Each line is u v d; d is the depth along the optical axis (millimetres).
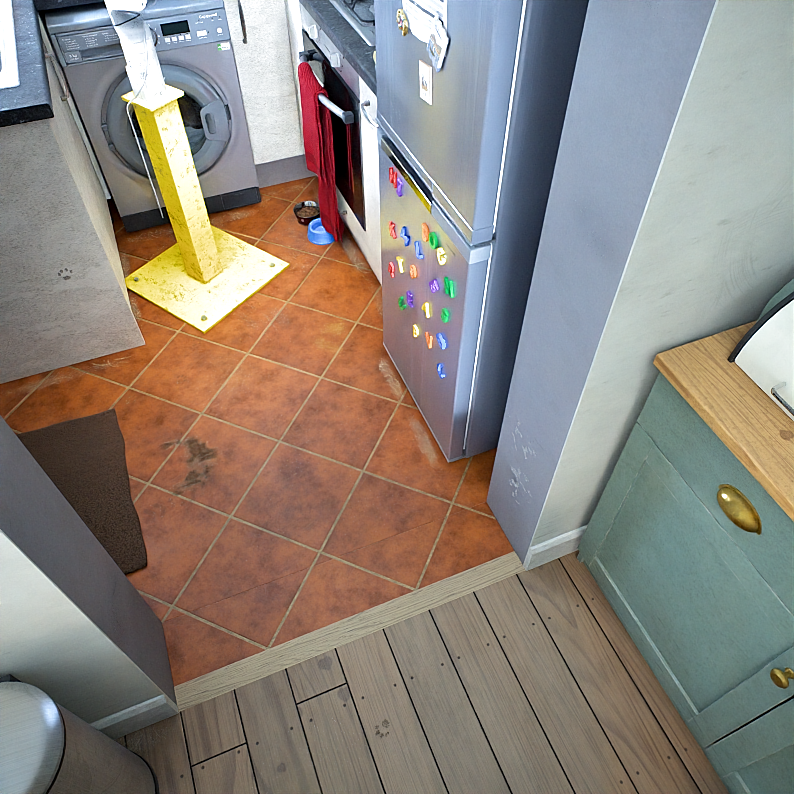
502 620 1757
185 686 1649
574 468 1494
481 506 1977
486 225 1349
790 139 941
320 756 1552
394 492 2009
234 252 2724
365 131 2034
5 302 2069
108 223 2473
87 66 2288
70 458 2082
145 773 1454
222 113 2534
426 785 1513
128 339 2358
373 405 2224
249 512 1966
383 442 2128
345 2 2070
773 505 1059
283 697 1635
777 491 1022
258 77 2622
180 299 2542
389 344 2253
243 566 1856
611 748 1561
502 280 1494
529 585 1819
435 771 1531
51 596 1062
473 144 1228
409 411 2208
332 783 1516
